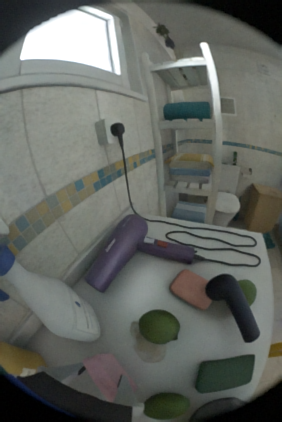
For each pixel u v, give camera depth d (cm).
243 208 153.5
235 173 121.9
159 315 15.7
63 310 11.6
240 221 154.0
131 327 18.1
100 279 22.9
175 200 113.5
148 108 47.6
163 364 11.2
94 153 29.0
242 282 16.9
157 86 50.7
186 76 42.0
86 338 13.0
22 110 10.2
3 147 10.0
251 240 30.1
